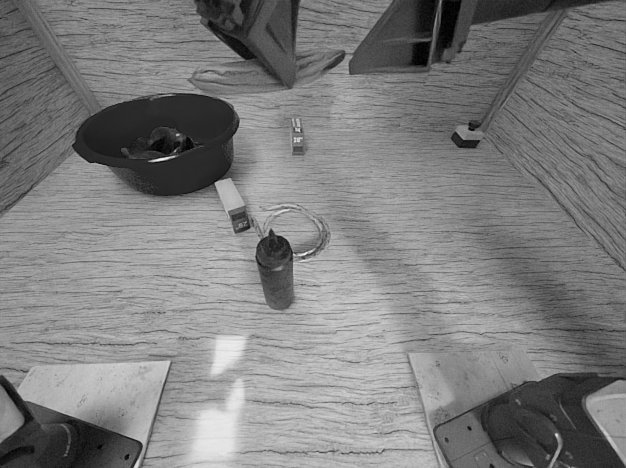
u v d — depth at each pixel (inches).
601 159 21.77
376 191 26.04
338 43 26.67
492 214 24.39
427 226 22.88
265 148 30.87
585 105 22.95
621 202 20.44
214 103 27.39
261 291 17.75
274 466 11.70
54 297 16.79
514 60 28.59
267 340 15.51
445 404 13.37
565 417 8.49
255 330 15.89
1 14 21.43
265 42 8.58
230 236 21.06
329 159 29.80
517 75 28.89
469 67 29.01
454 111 33.25
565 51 24.63
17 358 14.26
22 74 23.08
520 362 14.97
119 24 24.74
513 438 10.82
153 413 12.58
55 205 22.64
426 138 34.47
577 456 8.38
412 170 28.98
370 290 18.18
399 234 22.05
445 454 11.77
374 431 12.73
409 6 7.54
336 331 16.07
